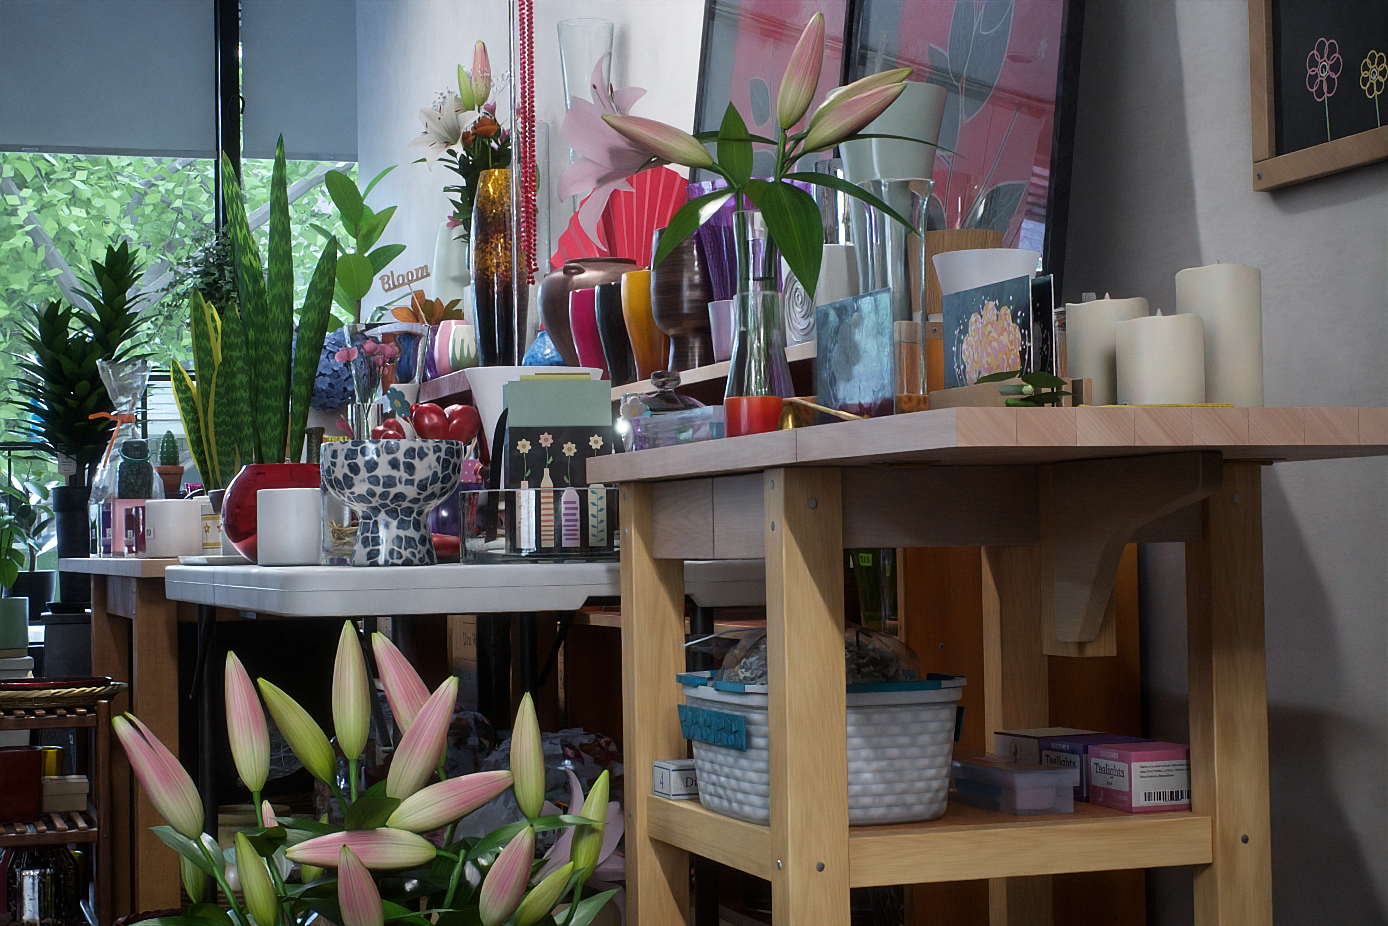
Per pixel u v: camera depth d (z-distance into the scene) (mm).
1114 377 2132
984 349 2118
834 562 1991
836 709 1986
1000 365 2087
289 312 4356
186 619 3802
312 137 7889
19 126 7590
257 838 2173
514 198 4000
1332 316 2402
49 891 4058
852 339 2157
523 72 4202
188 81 7766
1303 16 2434
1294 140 2451
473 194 5122
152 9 7738
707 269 3504
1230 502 2114
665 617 2386
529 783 2246
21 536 6690
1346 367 2379
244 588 2755
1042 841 2051
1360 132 2341
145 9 7731
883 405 2090
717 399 3719
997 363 2093
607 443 2644
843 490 2007
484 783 2232
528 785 2246
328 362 5345
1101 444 1643
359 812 2131
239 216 4410
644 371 3674
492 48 5721
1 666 6655
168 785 2163
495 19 5691
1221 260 2601
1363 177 2350
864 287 2845
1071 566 1964
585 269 4065
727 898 3315
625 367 3789
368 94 7195
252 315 4310
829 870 1979
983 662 2684
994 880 2521
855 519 2009
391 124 6870
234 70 7792
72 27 7655
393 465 2606
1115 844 2073
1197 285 2113
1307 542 2447
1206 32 2628
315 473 3077
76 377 6373
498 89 5202
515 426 2628
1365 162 2322
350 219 6194
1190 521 2112
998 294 2090
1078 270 2913
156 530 3714
